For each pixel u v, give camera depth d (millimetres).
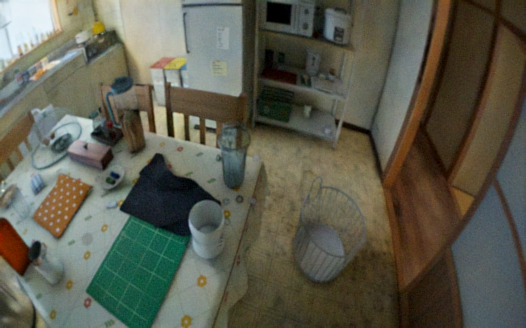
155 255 557
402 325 809
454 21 1075
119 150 873
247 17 1526
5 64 1545
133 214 643
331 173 1694
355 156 1813
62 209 668
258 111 2176
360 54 1640
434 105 1778
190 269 531
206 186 712
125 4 2320
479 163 1062
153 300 477
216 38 1571
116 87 682
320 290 1099
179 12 2172
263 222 1448
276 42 1974
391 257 1129
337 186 1596
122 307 463
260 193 760
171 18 2248
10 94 1615
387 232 1258
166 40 2441
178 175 753
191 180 699
